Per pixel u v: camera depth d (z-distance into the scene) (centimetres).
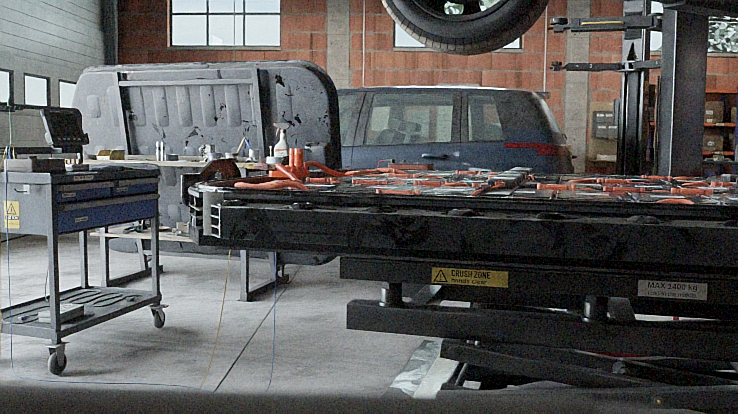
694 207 139.3
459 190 178.9
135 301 346.4
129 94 469.0
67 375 289.6
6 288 454.9
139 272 493.2
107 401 24.4
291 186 170.6
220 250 484.8
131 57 958.5
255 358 318.1
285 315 397.8
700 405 173.4
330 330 367.5
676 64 450.0
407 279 185.4
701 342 180.5
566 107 946.8
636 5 740.8
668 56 455.7
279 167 222.7
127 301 345.9
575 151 951.8
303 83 431.6
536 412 24.0
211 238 168.3
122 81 462.2
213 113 454.8
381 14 944.5
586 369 186.7
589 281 172.1
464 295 246.4
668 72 456.1
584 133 949.2
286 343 342.6
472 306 254.5
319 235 149.4
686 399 174.3
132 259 574.4
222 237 156.1
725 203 149.8
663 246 129.9
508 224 137.9
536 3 277.7
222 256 479.3
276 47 949.5
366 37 947.6
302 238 150.6
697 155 460.5
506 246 138.3
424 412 24.1
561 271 173.8
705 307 223.8
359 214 146.5
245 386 281.4
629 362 240.7
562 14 937.7
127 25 955.0
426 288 236.0
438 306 206.1
